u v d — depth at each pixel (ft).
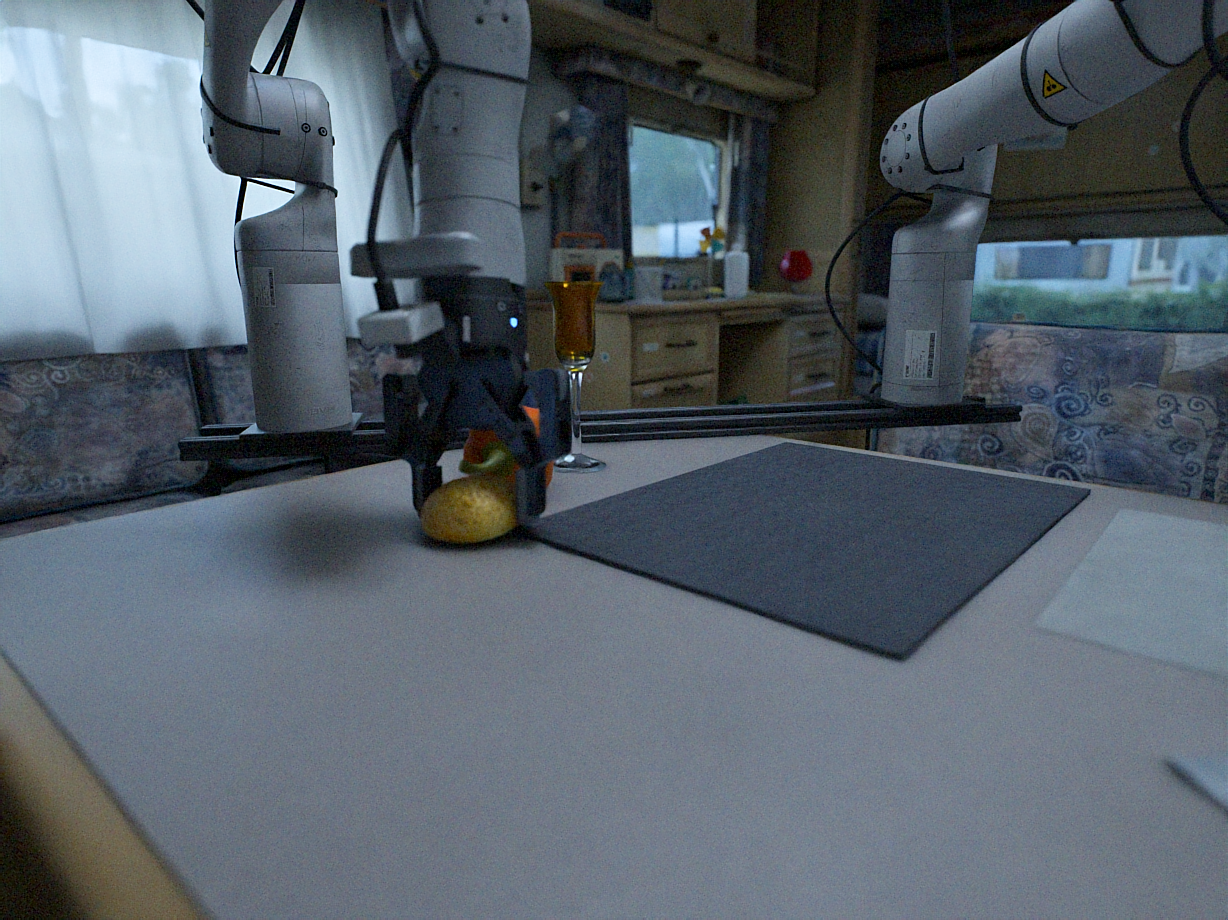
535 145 7.574
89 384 4.499
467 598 1.403
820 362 9.403
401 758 0.940
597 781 0.895
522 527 1.758
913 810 0.847
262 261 2.367
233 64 2.123
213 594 1.429
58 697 1.085
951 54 2.629
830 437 9.874
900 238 2.916
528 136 7.493
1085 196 9.591
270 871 0.765
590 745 0.963
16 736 1.006
